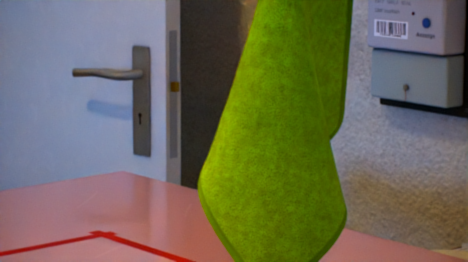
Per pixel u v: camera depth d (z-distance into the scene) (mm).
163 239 1639
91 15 2332
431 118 2117
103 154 2362
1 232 1671
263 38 781
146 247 1599
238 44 2487
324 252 791
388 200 2216
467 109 2033
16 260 1537
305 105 782
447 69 2003
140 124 2281
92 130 2372
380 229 2239
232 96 794
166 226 1707
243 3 2461
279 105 777
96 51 2337
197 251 1582
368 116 2231
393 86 2095
